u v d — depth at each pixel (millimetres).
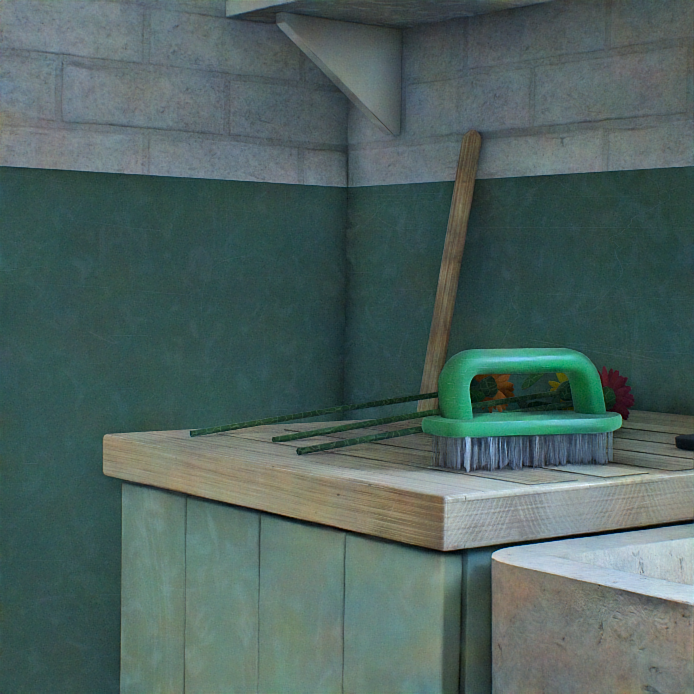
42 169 1732
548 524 1001
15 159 1711
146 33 1805
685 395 1560
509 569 923
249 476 1113
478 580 987
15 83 1707
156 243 1826
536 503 994
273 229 1928
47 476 1752
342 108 1986
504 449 1080
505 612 927
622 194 1623
